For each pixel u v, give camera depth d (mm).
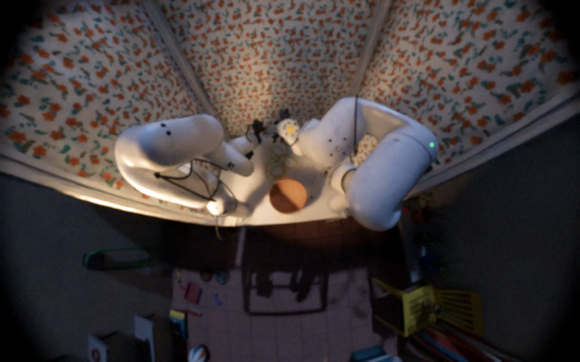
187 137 174
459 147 190
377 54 378
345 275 1186
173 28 242
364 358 669
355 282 1144
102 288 393
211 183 406
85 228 396
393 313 935
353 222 1439
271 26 326
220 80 506
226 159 373
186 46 318
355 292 1095
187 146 178
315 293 1116
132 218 807
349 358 751
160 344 608
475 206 516
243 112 709
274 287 1150
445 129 213
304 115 803
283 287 1151
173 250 1255
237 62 440
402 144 124
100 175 153
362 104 157
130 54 168
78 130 101
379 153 145
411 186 125
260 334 911
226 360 735
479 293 363
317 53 433
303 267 1242
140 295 671
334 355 784
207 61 400
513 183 282
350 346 819
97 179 147
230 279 1170
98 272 407
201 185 298
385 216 137
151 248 942
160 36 235
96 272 393
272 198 647
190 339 801
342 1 242
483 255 412
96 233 467
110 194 161
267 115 763
